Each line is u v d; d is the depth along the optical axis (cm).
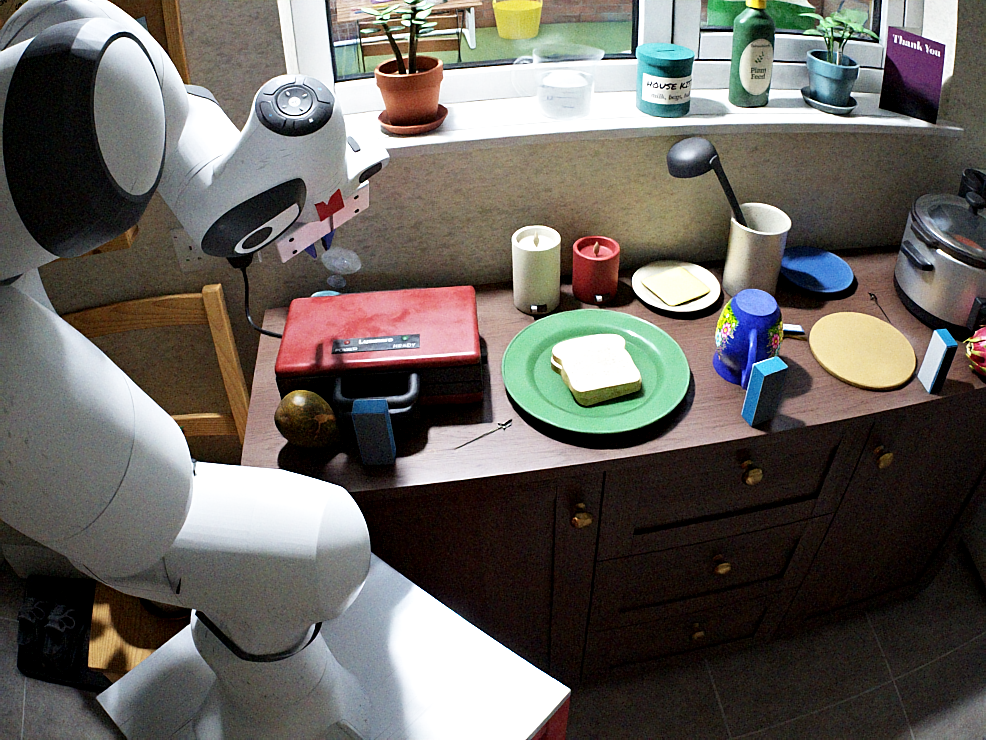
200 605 45.3
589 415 101.0
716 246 132.6
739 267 118.2
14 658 142.3
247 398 128.3
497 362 111.6
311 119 59.6
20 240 23.5
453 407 104.3
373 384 99.7
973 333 109.4
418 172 115.7
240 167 59.7
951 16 108.2
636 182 122.3
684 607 128.3
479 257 127.1
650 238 129.6
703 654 143.9
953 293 107.0
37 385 25.4
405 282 128.0
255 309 126.6
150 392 134.3
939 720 125.9
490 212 122.0
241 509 44.9
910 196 131.4
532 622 124.3
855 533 125.5
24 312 25.9
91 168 22.9
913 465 115.4
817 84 116.8
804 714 137.5
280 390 99.2
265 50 99.3
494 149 115.1
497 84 120.1
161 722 66.6
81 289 117.8
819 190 127.9
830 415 99.7
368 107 119.2
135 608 116.1
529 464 95.5
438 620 79.9
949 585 158.0
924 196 116.8
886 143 123.1
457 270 128.1
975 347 100.8
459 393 102.0
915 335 112.9
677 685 148.3
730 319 101.4
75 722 131.3
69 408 27.3
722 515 112.5
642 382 105.9
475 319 104.6
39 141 21.2
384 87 106.5
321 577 44.2
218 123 62.6
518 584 115.7
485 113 116.9
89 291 118.4
